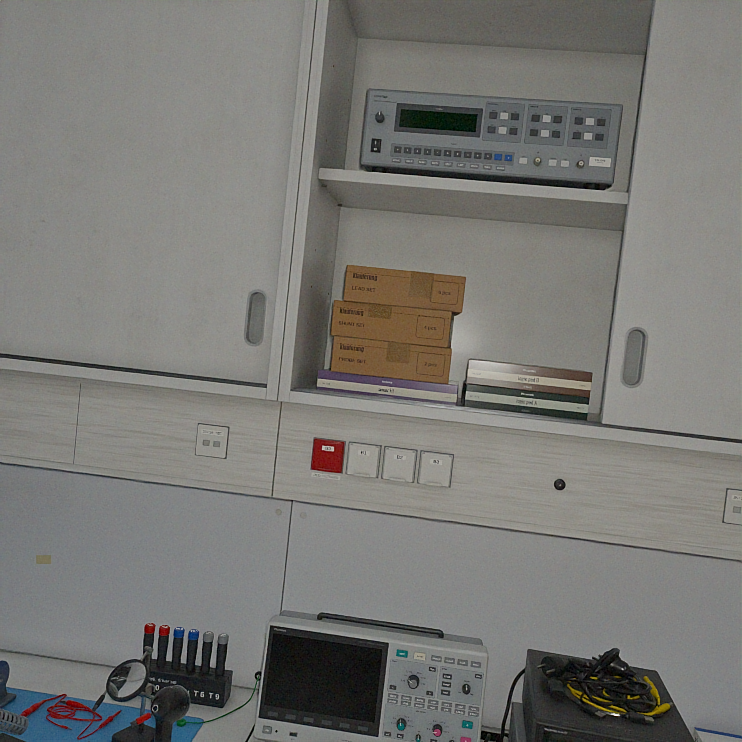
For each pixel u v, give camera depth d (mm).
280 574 1432
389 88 1468
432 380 1238
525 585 1379
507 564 1381
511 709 1303
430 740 1205
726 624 1341
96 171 1252
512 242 1452
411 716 1212
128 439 1267
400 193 1284
